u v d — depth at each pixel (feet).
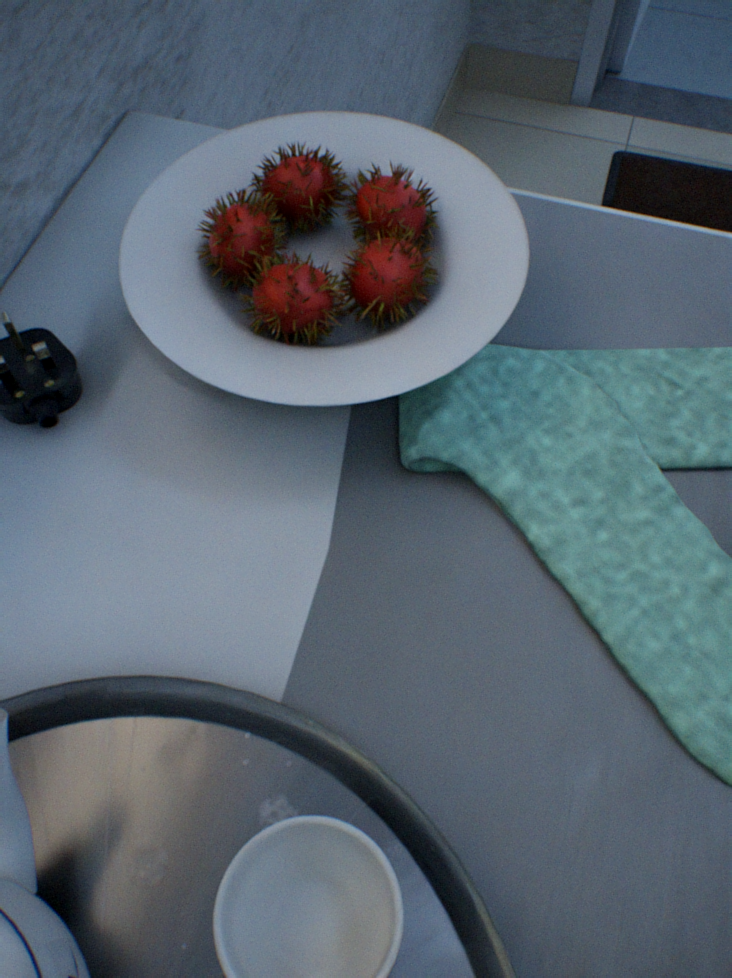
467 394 1.469
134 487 1.455
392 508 1.430
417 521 1.417
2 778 0.962
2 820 0.981
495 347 1.541
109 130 1.943
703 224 5.441
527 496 1.410
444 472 1.465
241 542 1.400
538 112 6.072
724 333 1.616
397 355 1.339
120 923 1.111
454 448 1.413
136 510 1.432
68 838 1.165
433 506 1.431
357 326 1.440
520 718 1.249
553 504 1.403
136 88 2.007
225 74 2.442
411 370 1.314
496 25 5.813
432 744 1.231
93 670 1.292
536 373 1.514
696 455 1.448
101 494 1.449
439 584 1.358
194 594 1.354
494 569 1.371
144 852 1.155
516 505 1.402
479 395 1.476
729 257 1.716
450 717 1.250
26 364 1.513
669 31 6.552
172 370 1.583
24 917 0.913
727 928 1.107
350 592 1.353
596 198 5.615
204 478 1.463
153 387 1.563
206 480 1.461
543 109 6.088
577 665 1.289
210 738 1.232
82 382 1.571
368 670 1.288
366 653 1.301
